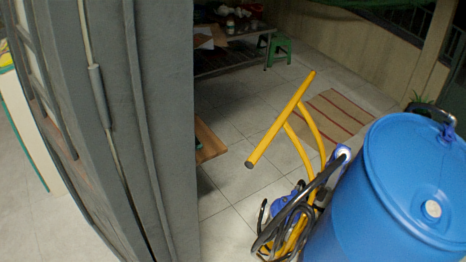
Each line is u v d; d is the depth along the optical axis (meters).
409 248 0.534
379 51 2.502
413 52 2.176
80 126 0.359
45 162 1.326
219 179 1.729
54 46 0.275
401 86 2.428
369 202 0.631
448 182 0.585
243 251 1.385
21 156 1.715
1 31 0.630
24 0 0.347
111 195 0.476
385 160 0.651
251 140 1.996
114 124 0.407
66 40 0.282
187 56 0.414
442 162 0.641
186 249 0.801
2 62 0.947
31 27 0.383
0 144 1.777
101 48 0.325
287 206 0.558
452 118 0.675
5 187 1.494
